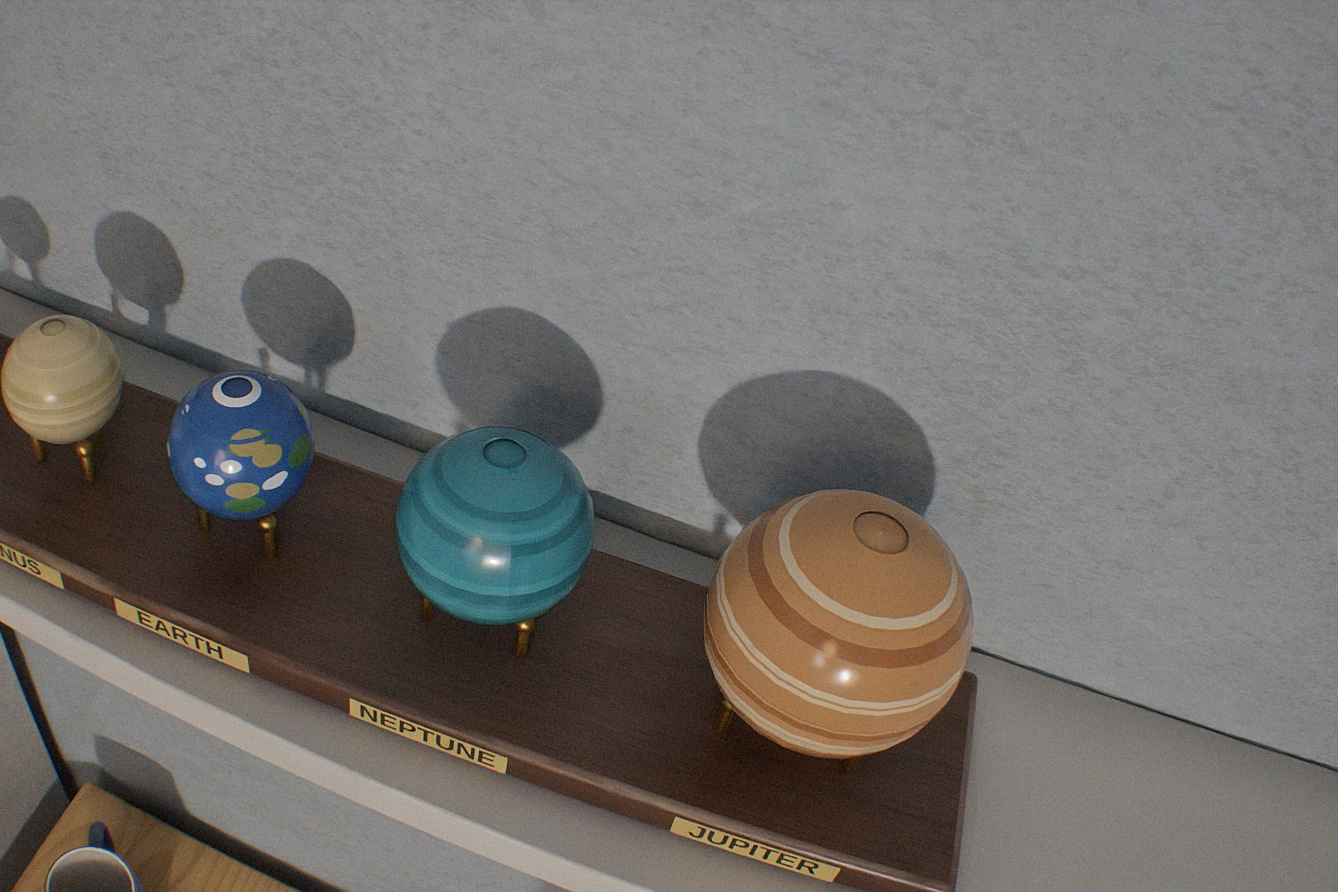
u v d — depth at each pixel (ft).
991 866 1.336
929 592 1.140
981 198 1.213
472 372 1.594
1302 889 1.356
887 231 1.274
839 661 1.112
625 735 1.327
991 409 1.373
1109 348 1.271
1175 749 1.529
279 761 1.323
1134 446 1.338
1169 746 1.532
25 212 1.685
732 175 1.292
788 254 1.332
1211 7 0.998
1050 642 1.572
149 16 1.383
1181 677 1.536
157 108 1.475
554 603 1.285
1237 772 1.512
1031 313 1.278
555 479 1.249
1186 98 1.066
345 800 2.516
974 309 1.299
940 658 1.139
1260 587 1.399
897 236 1.274
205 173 1.521
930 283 1.297
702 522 1.634
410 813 1.292
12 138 1.594
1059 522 1.442
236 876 2.783
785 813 1.283
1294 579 1.373
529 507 1.215
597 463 1.626
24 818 2.815
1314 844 1.421
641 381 1.513
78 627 1.336
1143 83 1.074
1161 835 1.407
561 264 1.439
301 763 1.306
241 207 1.539
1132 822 1.418
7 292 1.798
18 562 1.360
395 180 1.435
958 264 1.271
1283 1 0.962
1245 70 1.023
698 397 1.501
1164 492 1.362
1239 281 1.165
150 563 1.369
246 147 1.472
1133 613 1.493
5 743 2.641
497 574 1.208
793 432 1.488
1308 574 1.360
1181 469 1.334
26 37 1.462
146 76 1.447
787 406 1.466
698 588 1.527
